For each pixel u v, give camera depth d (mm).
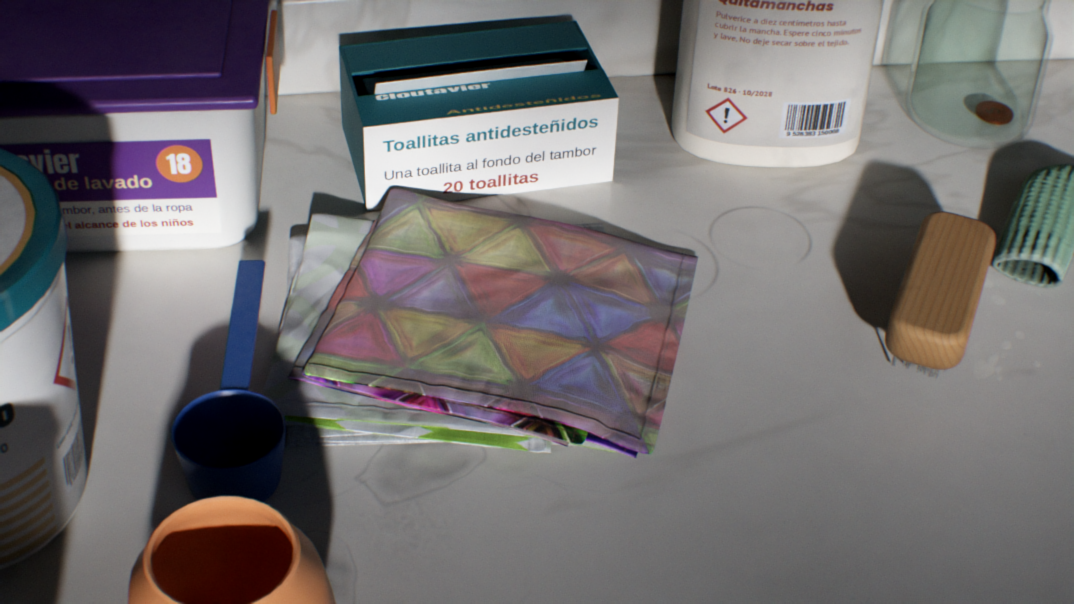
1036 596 625
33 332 566
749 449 685
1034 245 768
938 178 840
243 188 756
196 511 567
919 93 902
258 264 723
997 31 917
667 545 642
